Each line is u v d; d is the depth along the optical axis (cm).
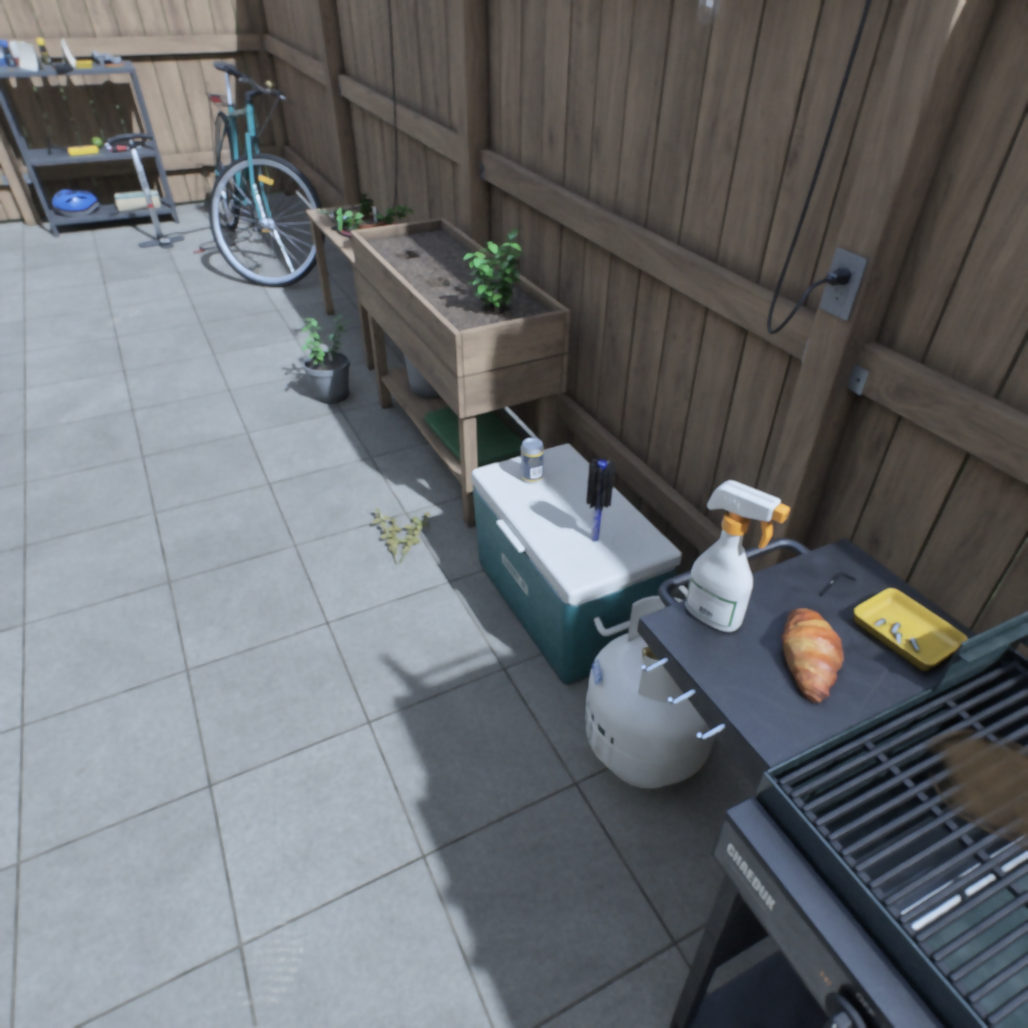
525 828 171.9
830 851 78.6
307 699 200.2
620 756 167.2
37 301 407.3
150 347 365.7
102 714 196.8
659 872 164.2
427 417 279.4
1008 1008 68.0
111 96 491.5
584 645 194.3
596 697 166.6
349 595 231.3
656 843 169.3
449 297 238.6
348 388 327.5
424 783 180.7
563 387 237.6
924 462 141.5
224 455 292.2
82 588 233.7
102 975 149.0
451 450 264.6
